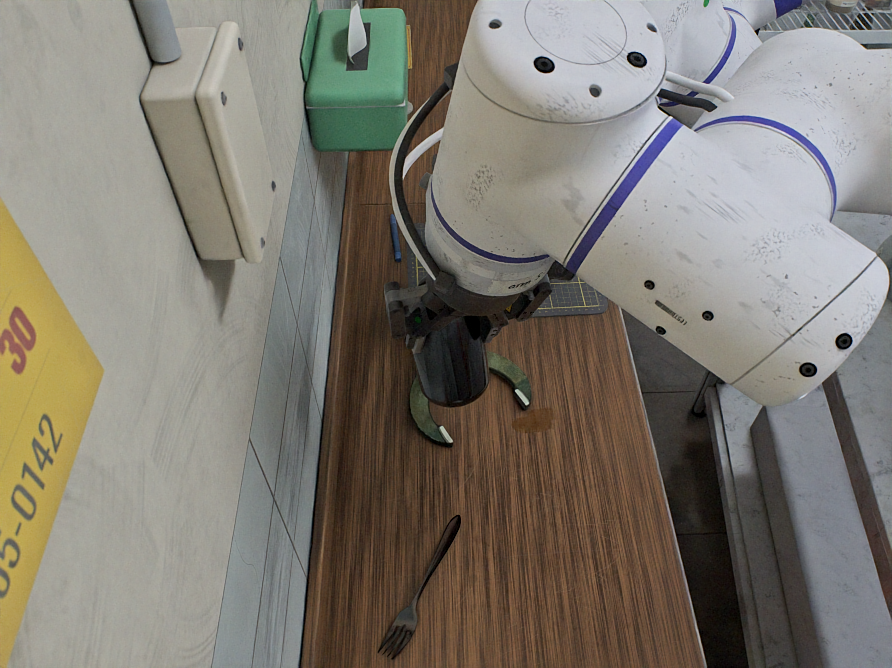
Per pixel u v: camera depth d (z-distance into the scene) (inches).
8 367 9.36
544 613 31.66
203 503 17.52
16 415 9.51
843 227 51.74
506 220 16.10
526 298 24.20
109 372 12.68
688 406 74.52
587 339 41.57
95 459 12.06
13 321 9.50
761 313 13.91
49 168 10.83
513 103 13.26
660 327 15.39
